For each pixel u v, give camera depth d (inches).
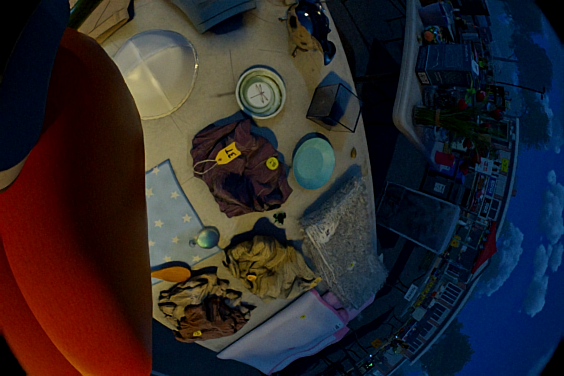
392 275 124.81
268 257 14.95
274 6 10.73
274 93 13.08
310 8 10.30
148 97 8.40
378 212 76.85
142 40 6.66
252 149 12.75
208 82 10.97
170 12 7.61
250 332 20.10
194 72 10.10
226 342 19.22
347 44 47.06
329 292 24.90
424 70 20.45
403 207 67.50
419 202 62.04
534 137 370.32
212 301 14.58
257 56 11.86
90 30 4.51
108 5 4.39
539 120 316.15
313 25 11.50
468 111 15.74
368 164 21.32
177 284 14.00
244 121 10.93
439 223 53.74
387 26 52.68
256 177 14.01
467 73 14.74
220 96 11.69
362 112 57.93
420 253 154.48
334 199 17.62
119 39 6.62
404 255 124.13
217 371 64.93
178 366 52.25
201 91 10.96
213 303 14.50
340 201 17.36
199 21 8.47
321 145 16.57
